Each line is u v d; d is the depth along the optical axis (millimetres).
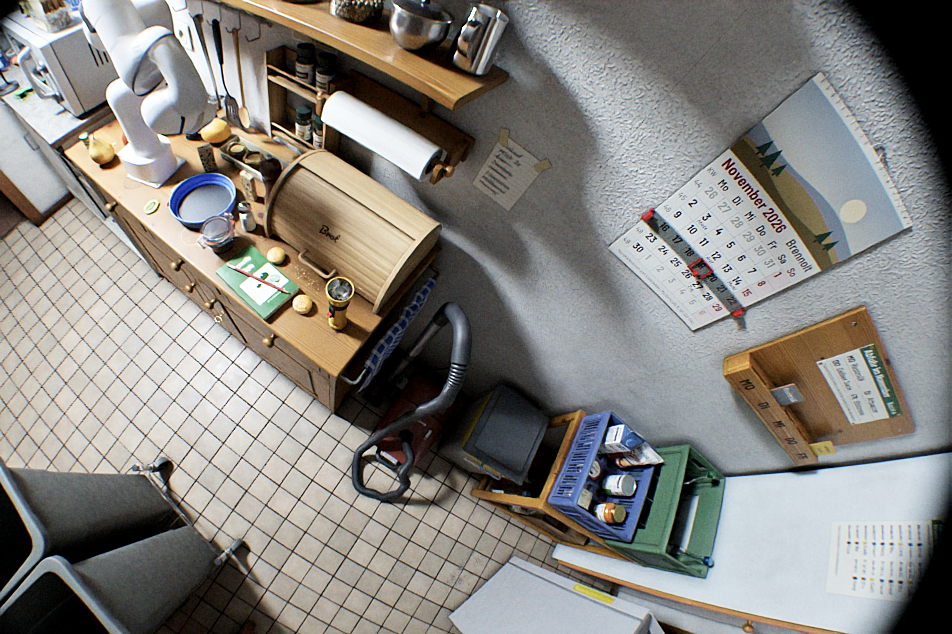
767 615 551
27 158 946
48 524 415
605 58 368
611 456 1093
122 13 280
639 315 721
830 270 370
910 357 332
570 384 1106
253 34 580
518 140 556
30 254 1141
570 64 401
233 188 743
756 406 622
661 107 380
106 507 641
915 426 385
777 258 422
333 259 706
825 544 527
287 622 1089
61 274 1191
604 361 918
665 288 619
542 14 358
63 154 719
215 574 1067
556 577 1139
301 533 1250
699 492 1025
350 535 1312
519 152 574
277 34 561
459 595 1349
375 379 1570
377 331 1007
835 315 408
